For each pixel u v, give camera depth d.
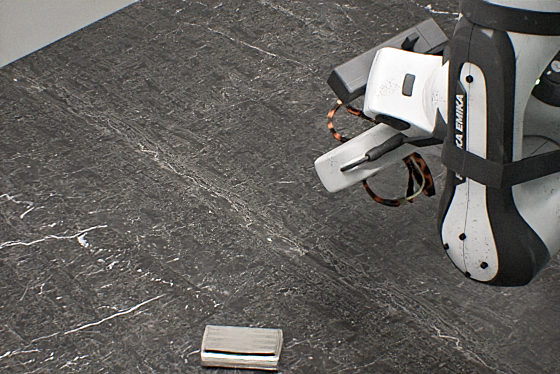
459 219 1.220
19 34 1.833
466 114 1.163
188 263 1.534
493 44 1.114
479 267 1.227
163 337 1.446
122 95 1.782
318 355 1.423
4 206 1.614
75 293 1.500
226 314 1.471
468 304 1.477
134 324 1.462
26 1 1.818
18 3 1.810
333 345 1.434
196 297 1.492
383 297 1.487
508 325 1.452
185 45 1.869
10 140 1.712
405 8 1.933
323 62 1.833
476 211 1.204
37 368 1.415
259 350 1.398
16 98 1.781
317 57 1.842
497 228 1.198
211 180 1.646
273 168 1.661
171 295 1.495
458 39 1.137
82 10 1.893
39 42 1.863
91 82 1.806
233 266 1.529
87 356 1.427
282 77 1.808
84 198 1.623
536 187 1.221
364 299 1.485
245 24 1.907
